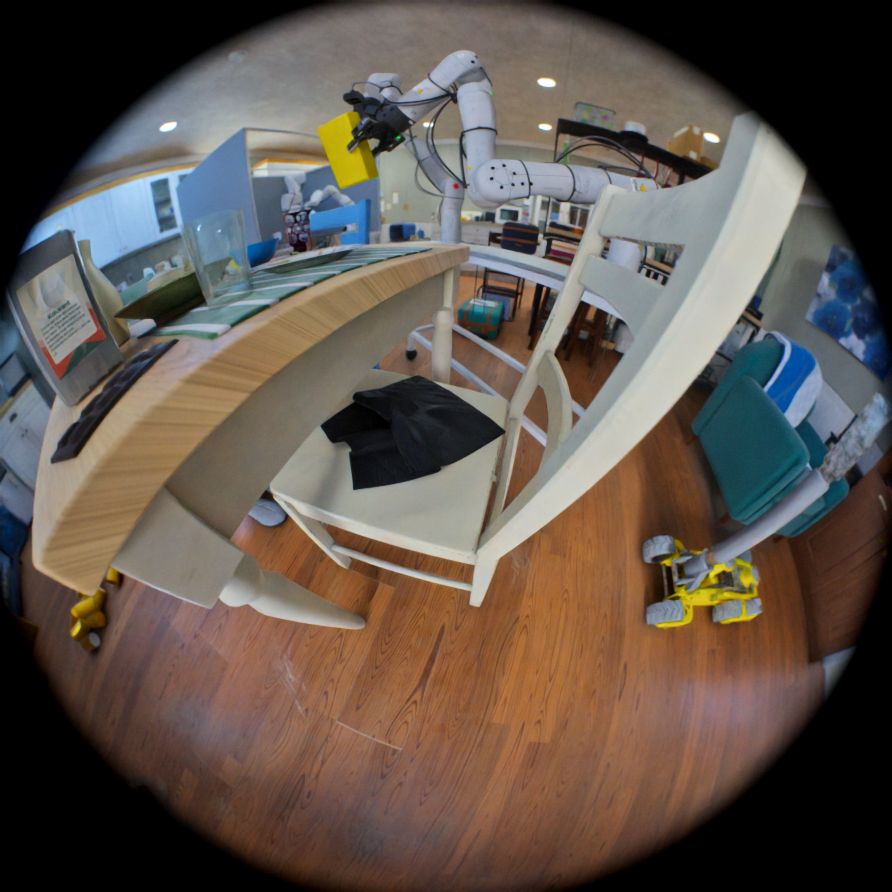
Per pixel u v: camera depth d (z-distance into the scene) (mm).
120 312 128
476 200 358
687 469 1022
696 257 62
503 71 566
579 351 1831
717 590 448
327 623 376
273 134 1207
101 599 378
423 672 534
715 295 61
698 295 66
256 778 217
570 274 320
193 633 482
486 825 193
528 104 1001
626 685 447
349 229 1967
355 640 582
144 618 441
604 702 426
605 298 245
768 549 627
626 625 581
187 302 205
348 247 345
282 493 391
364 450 453
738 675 311
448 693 494
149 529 90
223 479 167
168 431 90
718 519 765
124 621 391
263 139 1232
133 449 70
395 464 440
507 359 1231
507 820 199
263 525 798
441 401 560
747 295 51
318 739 364
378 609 651
